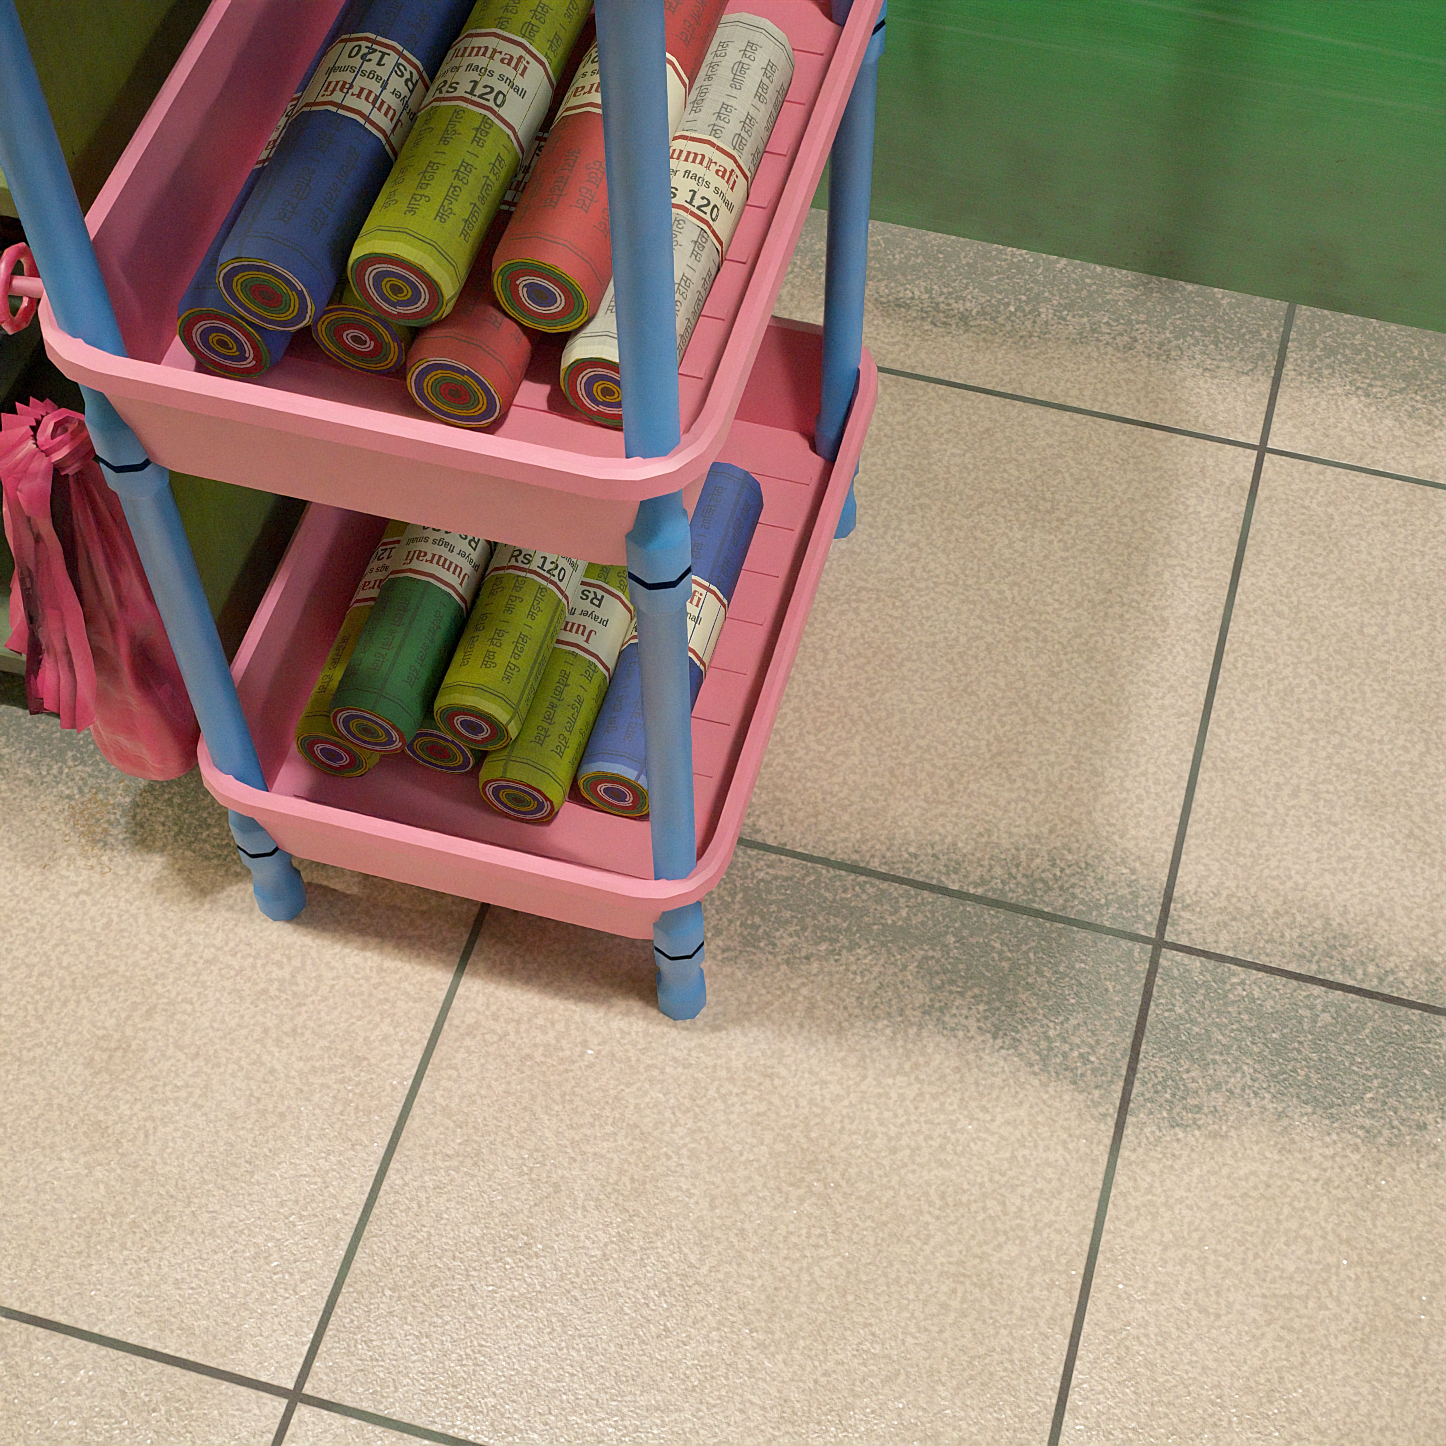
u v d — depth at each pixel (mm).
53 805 1271
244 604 1215
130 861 1251
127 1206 1147
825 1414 1089
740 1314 1115
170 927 1230
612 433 931
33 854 1254
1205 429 1407
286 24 1012
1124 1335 1108
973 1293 1120
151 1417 1091
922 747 1287
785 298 1467
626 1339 1109
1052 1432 1084
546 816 1170
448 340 899
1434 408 1415
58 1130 1168
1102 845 1252
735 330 865
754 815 1264
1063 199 1444
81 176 939
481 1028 1197
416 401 924
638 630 927
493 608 1158
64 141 919
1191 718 1296
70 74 912
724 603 1219
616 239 747
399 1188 1151
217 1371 1102
